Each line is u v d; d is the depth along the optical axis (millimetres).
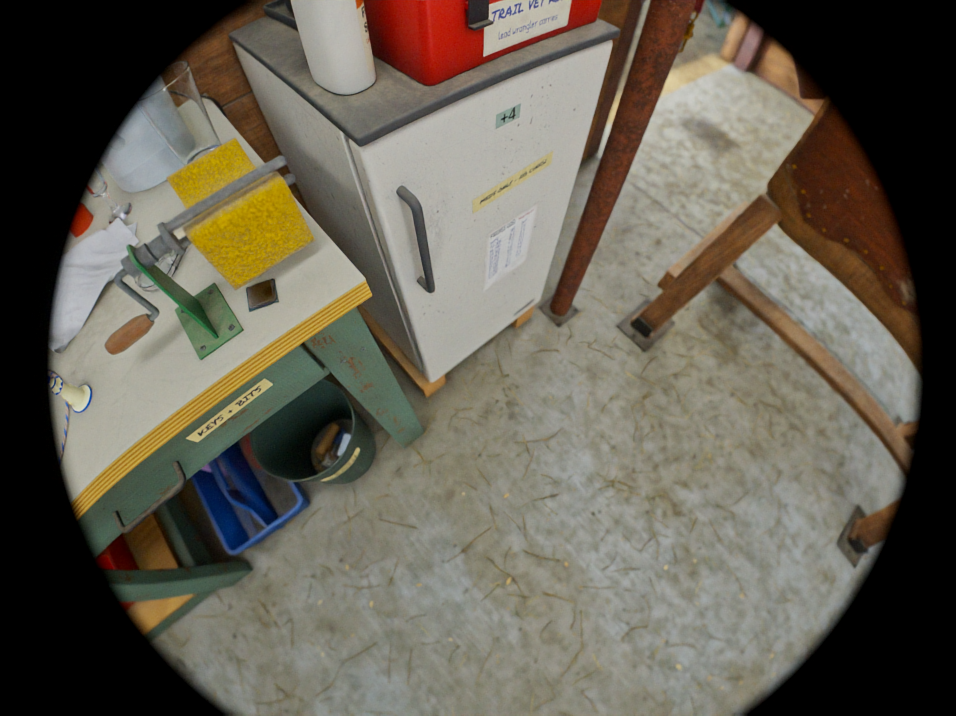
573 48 509
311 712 945
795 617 1064
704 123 2032
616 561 1144
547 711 973
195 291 444
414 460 1250
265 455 951
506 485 1227
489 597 1097
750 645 1037
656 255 1616
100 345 411
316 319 447
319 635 1035
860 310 1555
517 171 664
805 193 806
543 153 674
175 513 1012
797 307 1541
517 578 1120
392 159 464
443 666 1018
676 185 1799
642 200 1745
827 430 1324
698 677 1005
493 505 1202
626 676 1012
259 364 433
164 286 339
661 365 1411
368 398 780
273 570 1101
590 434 1301
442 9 368
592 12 517
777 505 1214
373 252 689
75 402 366
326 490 1204
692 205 1749
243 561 1078
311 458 1235
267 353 429
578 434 1300
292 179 371
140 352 409
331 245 474
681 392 1370
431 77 434
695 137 1969
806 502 1217
